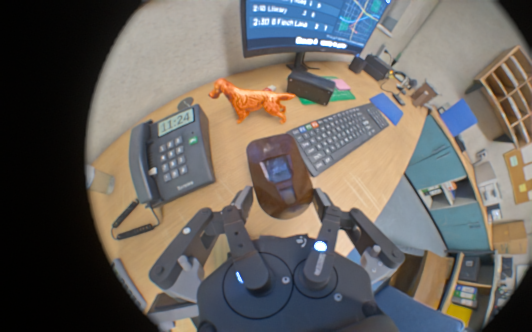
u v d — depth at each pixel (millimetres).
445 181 931
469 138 802
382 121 439
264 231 196
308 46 280
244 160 241
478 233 633
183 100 234
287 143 146
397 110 580
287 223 216
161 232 104
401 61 1033
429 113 865
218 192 195
